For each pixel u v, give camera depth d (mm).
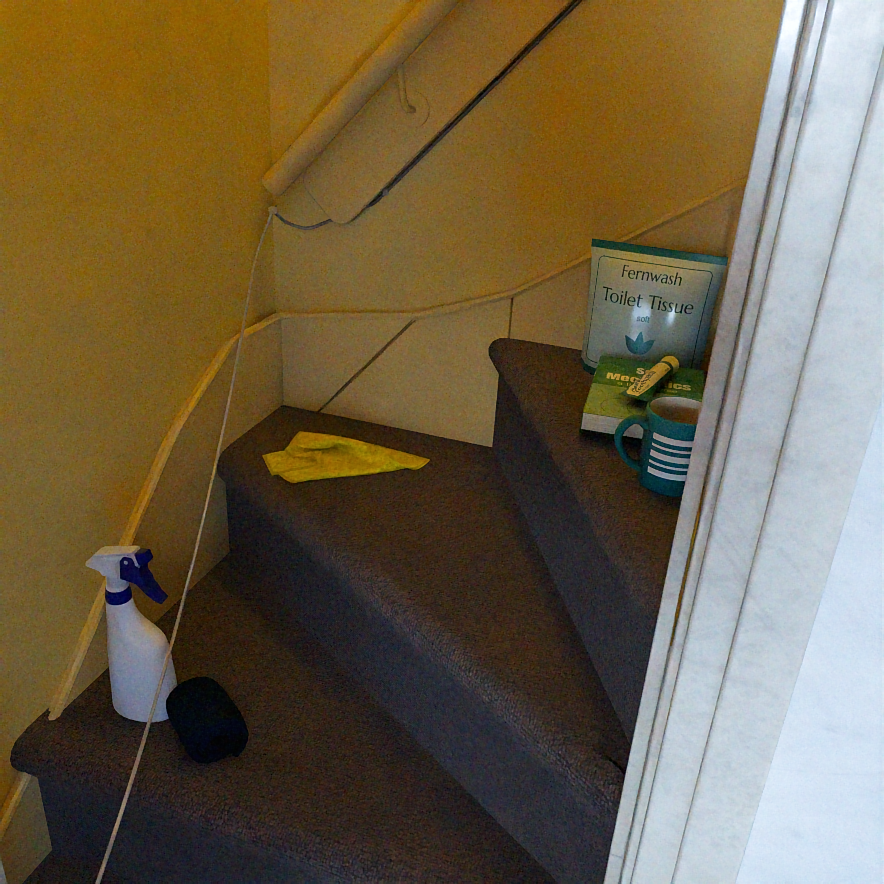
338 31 1406
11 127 986
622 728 980
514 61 1330
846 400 400
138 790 1136
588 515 1026
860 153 359
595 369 1358
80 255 1131
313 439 1577
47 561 1184
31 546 1149
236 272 1497
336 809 1117
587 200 1382
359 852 1065
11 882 1209
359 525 1330
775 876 547
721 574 464
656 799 540
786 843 534
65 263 1108
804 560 438
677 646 502
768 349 409
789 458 419
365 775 1169
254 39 1412
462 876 1041
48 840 1270
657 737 533
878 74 347
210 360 1473
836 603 461
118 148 1159
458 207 1456
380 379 1614
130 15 1132
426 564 1247
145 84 1185
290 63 1453
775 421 422
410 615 1151
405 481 1461
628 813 628
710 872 540
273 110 1496
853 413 401
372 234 1527
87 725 1221
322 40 1420
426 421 1618
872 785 498
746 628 464
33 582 1166
